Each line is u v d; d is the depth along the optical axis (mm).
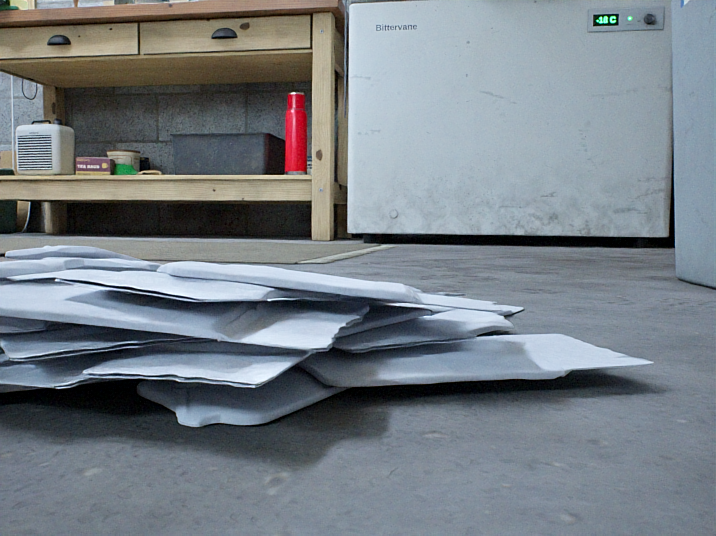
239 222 3024
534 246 2051
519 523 161
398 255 1424
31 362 253
